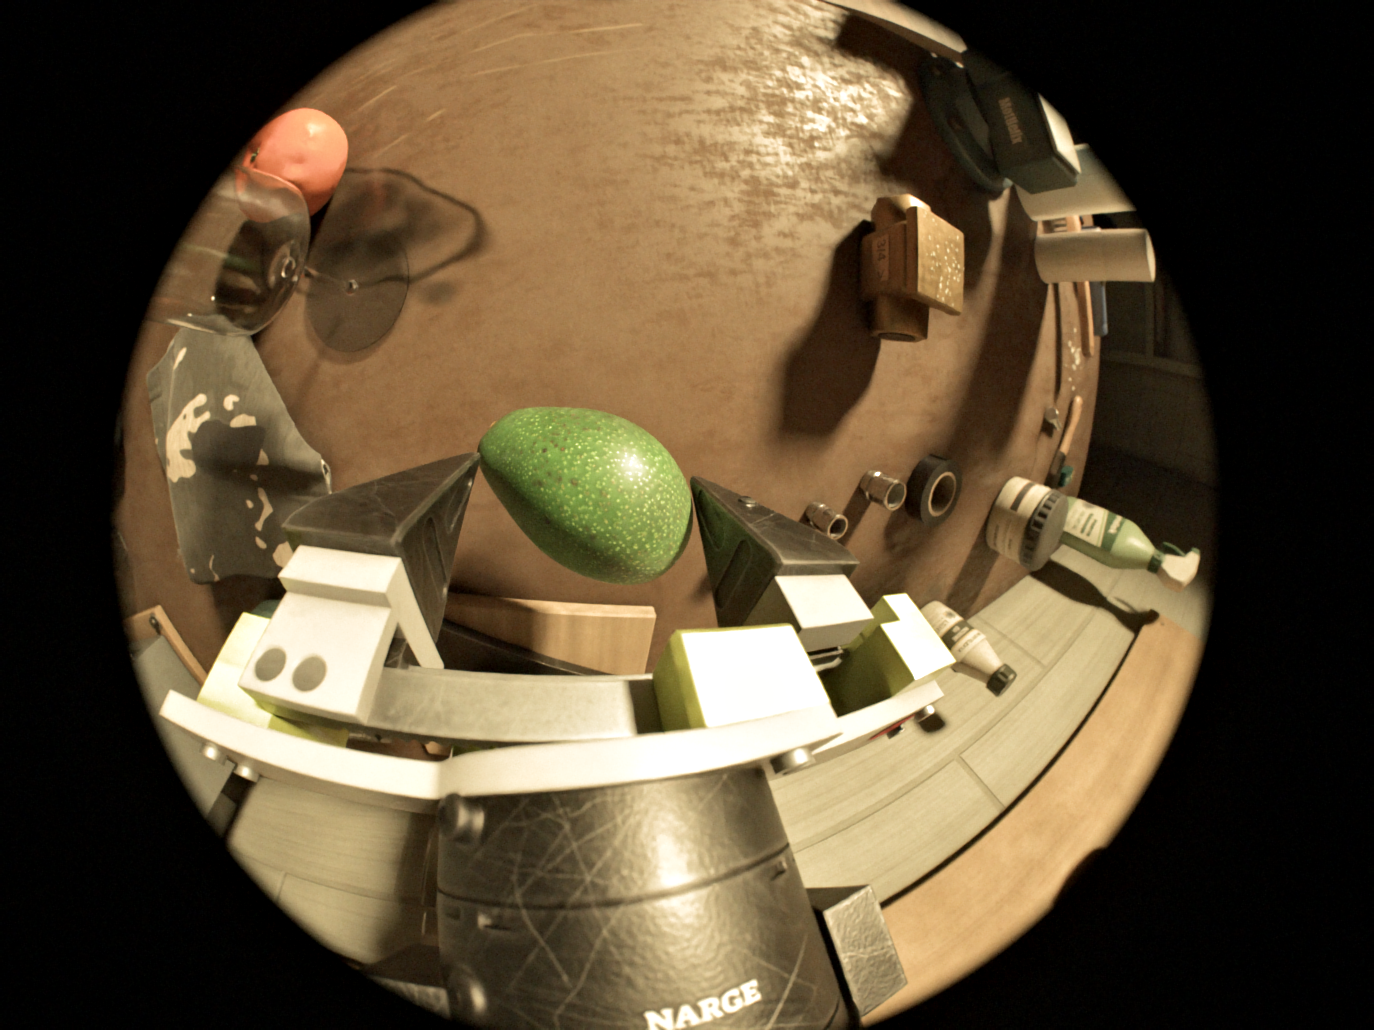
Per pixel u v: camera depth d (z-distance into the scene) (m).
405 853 0.204
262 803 0.192
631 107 0.117
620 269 0.155
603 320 0.163
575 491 0.093
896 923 0.113
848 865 0.179
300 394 0.132
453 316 0.144
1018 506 0.264
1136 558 0.225
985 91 0.086
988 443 0.261
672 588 0.232
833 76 0.116
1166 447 0.466
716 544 0.101
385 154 0.095
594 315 0.161
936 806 0.196
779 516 0.097
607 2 0.075
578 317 0.160
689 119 0.125
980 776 0.200
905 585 0.298
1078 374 0.275
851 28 0.092
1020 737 0.211
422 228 0.121
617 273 0.155
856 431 0.220
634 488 0.096
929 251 0.127
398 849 0.206
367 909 0.132
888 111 0.129
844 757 0.277
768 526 0.087
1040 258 0.189
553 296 0.153
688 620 0.246
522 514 0.102
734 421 0.199
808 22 0.091
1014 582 0.393
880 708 0.056
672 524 0.104
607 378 0.175
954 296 0.139
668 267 0.159
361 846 0.196
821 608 0.067
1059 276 0.182
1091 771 0.125
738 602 0.084
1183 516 0.299
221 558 0.118
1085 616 0.287
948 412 0.234
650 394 0.183
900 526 0.265
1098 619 0.270
